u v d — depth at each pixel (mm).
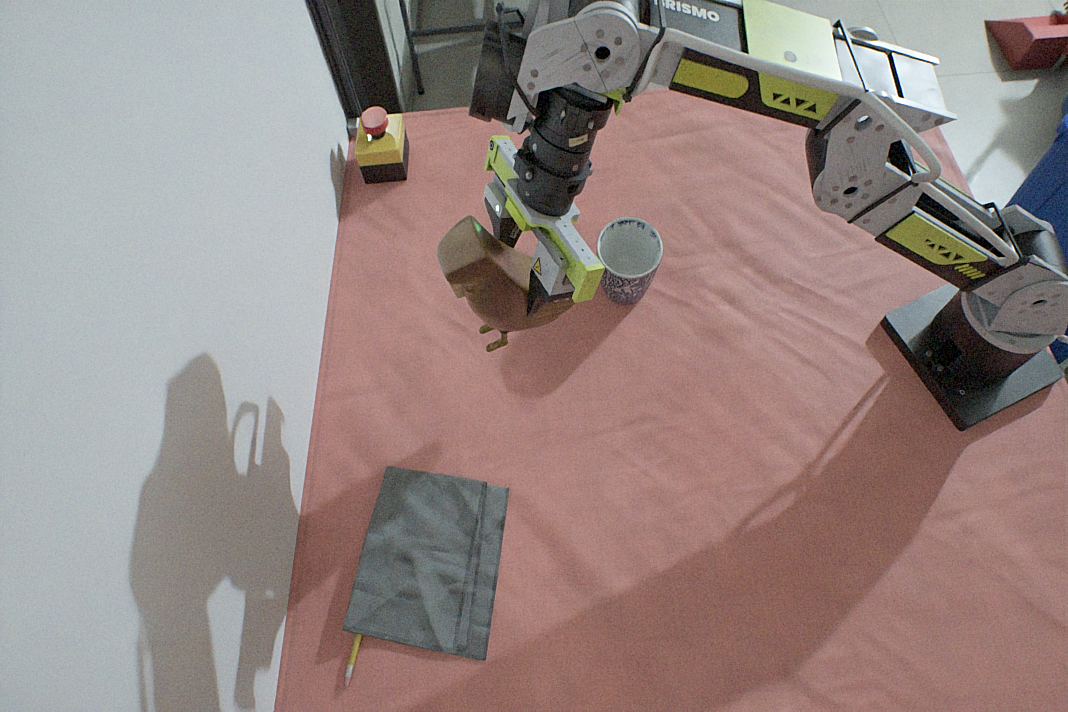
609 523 625
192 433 461
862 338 698
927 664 546
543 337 731
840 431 650
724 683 551
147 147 425
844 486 623
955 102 1861
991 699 530
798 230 774
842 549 596
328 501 658
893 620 564
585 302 749
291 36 704
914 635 557
